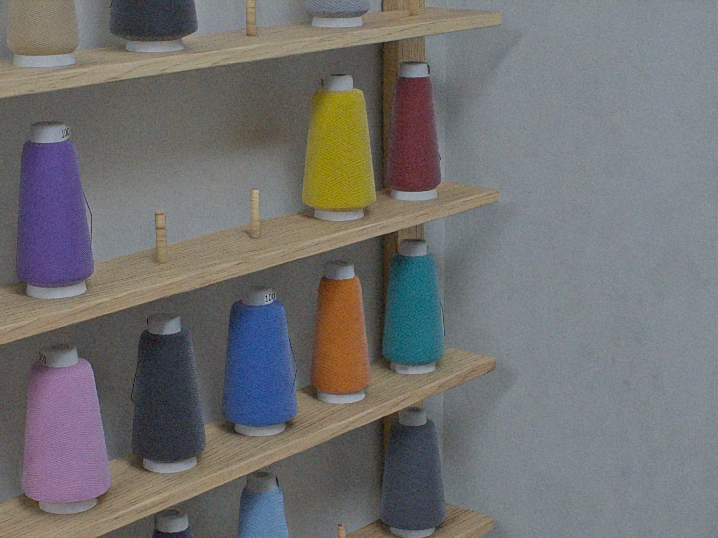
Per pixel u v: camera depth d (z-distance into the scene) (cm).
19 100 114.0
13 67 105.2
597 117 143.0
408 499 145.2
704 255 139.0
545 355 151.6
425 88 137.5
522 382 153.9
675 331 142.2
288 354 127.6
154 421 119.1
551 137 146.5
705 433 142.3
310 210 135.5
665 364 143.5
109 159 121.4
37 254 108.0
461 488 161.2
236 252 121.4
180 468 120.7
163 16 111.5
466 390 158.4
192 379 119.8
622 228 143.6
